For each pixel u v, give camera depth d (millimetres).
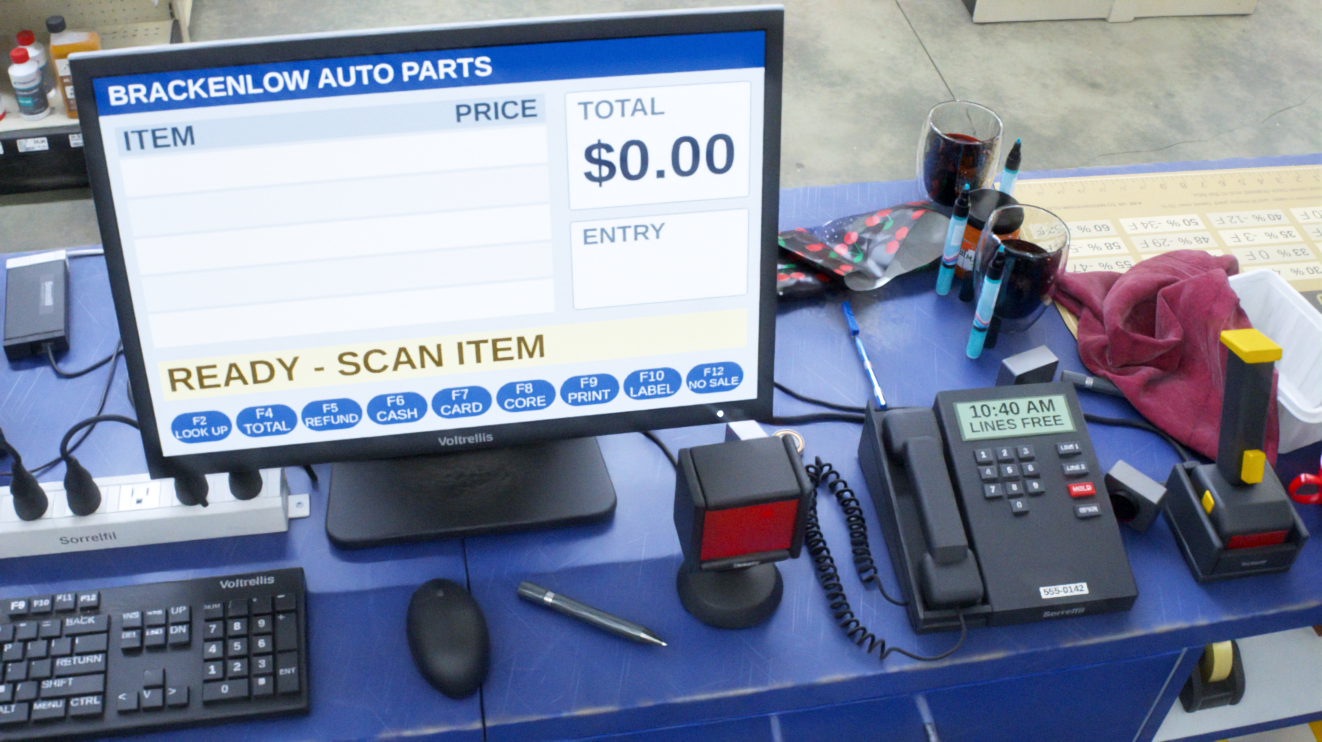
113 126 964
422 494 1190
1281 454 1283
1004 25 3785
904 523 1167
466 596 1101
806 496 1039
